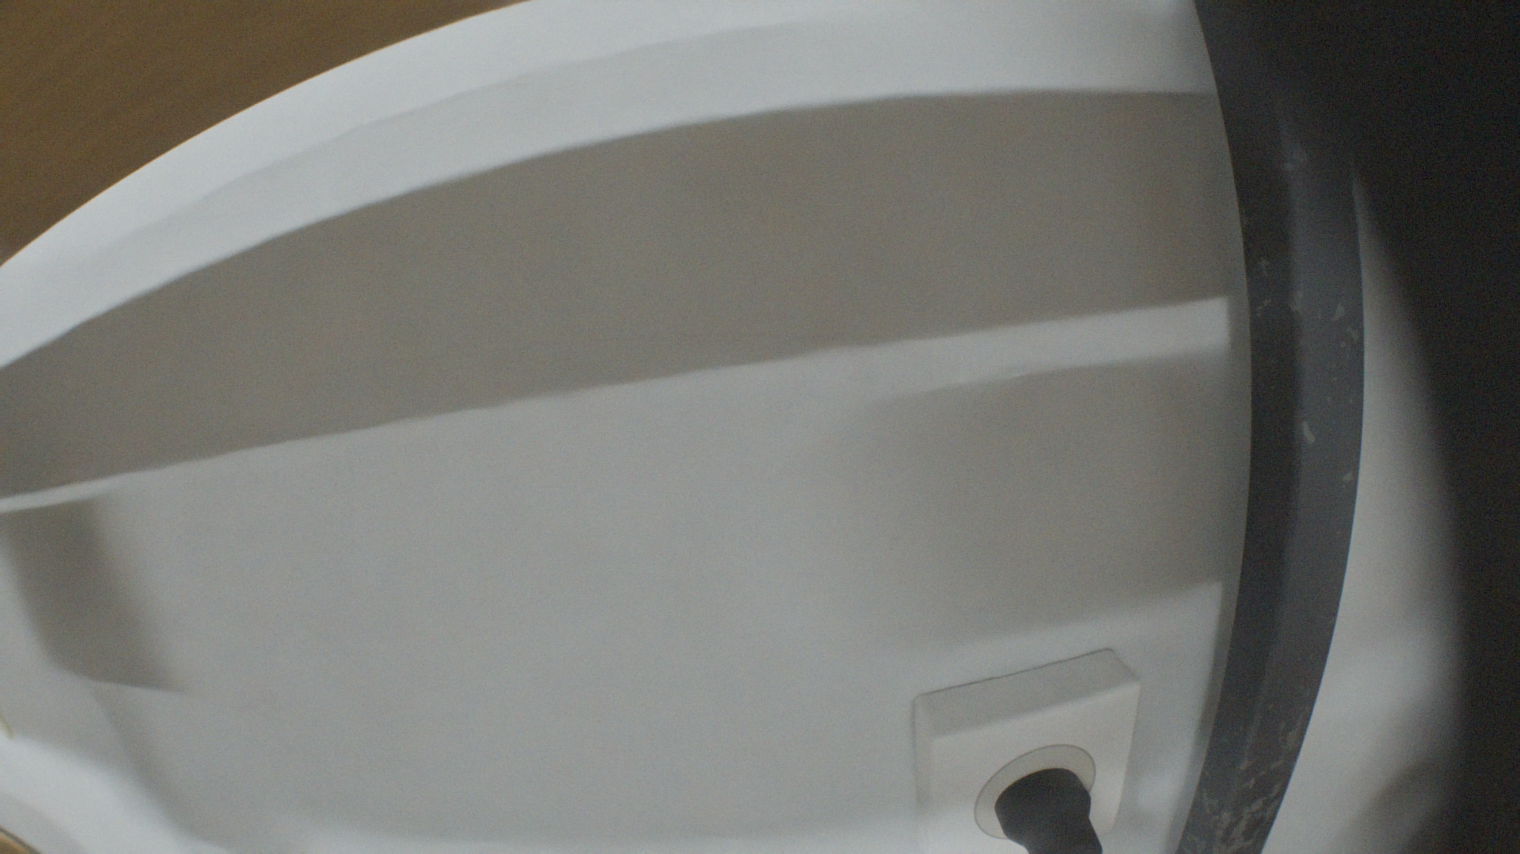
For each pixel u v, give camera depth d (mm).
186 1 81
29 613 232
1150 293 185
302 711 224
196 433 204
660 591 206
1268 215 146
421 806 230
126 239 191
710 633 208
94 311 197
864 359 192
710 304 190
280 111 182
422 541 207
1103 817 190
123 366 200
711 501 201
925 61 175
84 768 254
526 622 210
